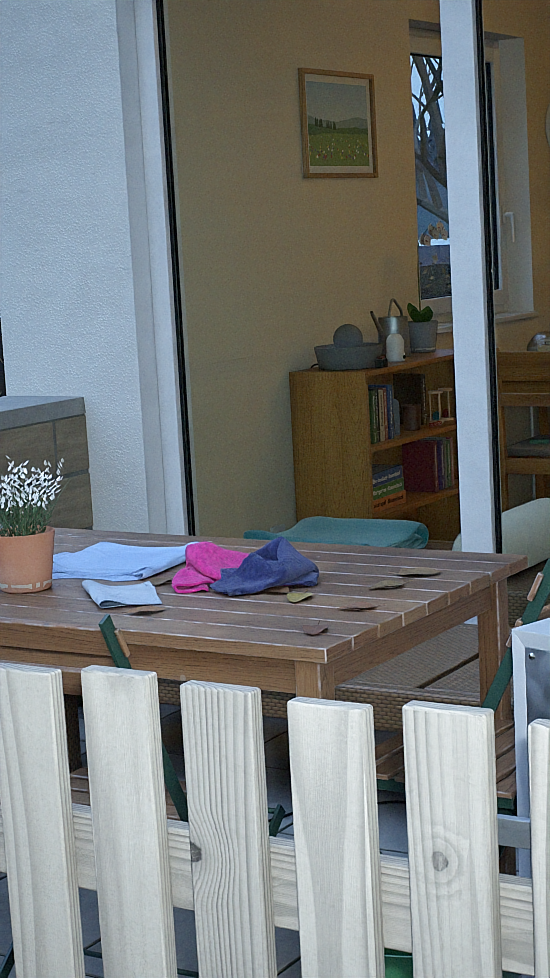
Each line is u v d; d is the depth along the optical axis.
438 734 1.252
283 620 2.776
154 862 1.412
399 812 4.001
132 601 2.955
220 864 1.376
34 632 2.447
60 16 4.867
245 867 1.364
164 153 4.873
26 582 3.090
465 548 4.543
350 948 1.322
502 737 2.992
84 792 2.832
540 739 1.209
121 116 4.810
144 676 1.390
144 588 3.037
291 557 3.051
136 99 4.859
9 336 5.146
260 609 2.865
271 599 2.938
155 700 1.400
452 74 4.353
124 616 2.867
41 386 5.111
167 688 4.152
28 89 4.967
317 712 1.305
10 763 1.480
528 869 2.145
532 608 2.604
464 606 3.077
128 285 4.887
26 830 1.483
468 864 1.256
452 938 1.273
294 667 2.661
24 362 5.131
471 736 1.238
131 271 4.874
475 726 1.235
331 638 2.638
